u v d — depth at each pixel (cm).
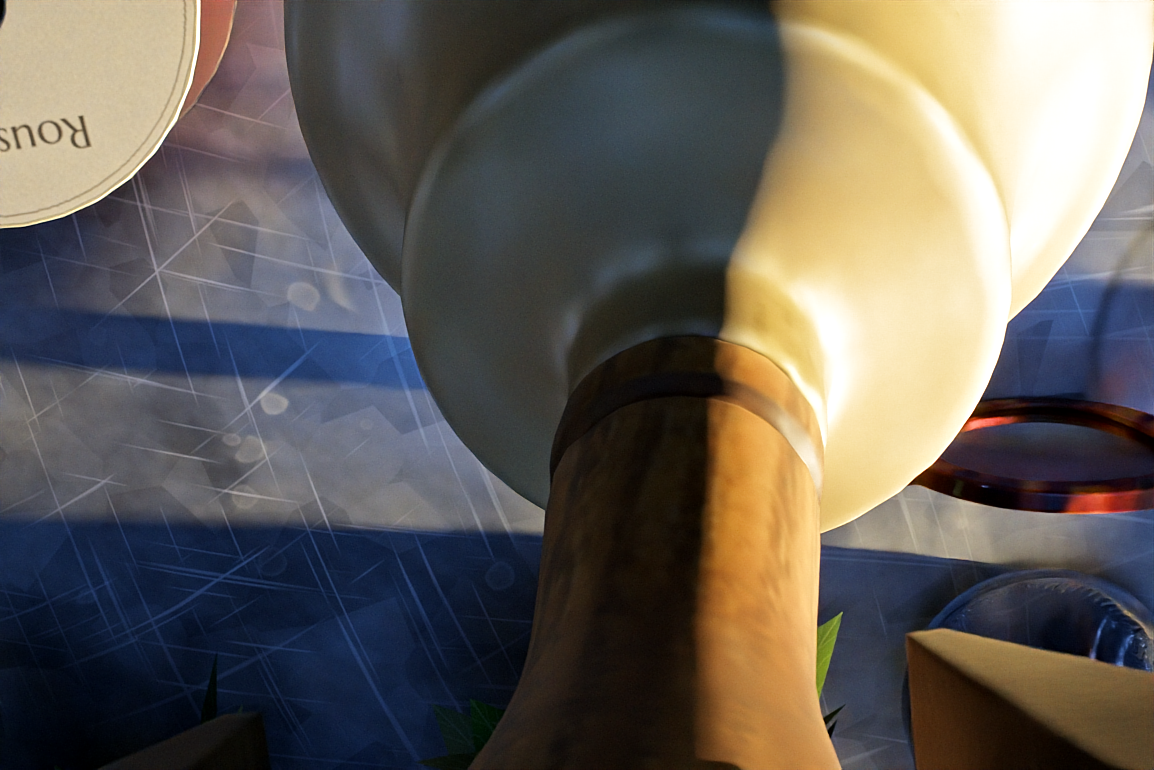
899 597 44.0
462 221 12.5
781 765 7.4
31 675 44.5
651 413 10.2
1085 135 16.4
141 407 41.9
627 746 7.3
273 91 39.2
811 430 10.8
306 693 44.8
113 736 45.2
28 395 41.8
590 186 12.0
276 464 42.5
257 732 7.1
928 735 7.0
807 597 9.5
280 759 45.5
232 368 41.6
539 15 12.7
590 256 12.0
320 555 43.4
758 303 11.5
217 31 38.6
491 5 13.5
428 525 43.1
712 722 7.6
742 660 8.3
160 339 41.3
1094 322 41.4
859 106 11.9
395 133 15.3
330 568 43.5
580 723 7.6
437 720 41.1
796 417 10.7
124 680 44.6
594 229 12.0
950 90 12.6
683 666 8.1
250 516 43.0
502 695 44.9
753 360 10.8
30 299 40.9
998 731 6.1
